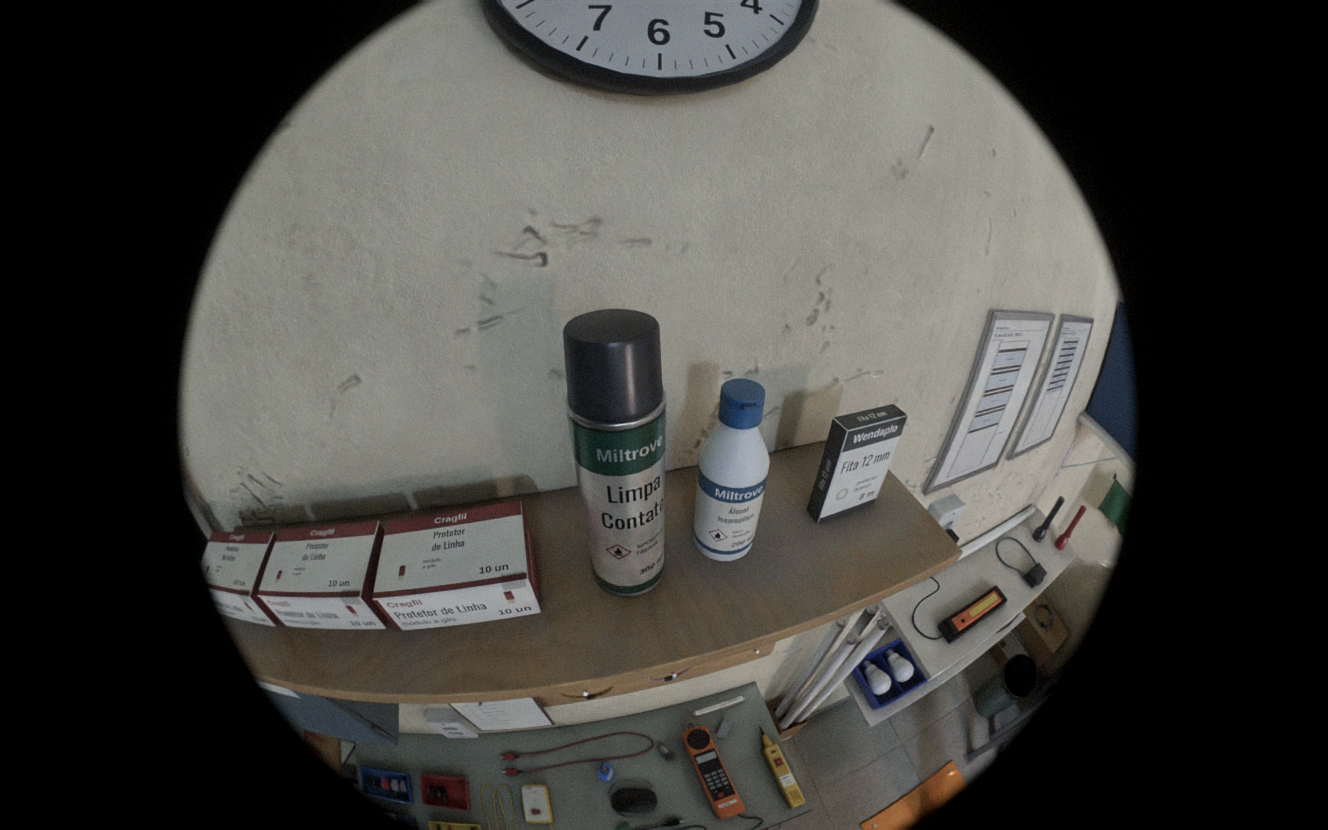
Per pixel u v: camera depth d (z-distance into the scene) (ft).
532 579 0.946
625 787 2.243
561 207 0.891
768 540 1.154
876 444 1.080
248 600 0.691
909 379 1.501
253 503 1.033
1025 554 2.605
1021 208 1.176
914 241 1.163
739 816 2.009
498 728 2.143
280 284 0.752
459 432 1.137
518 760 2.357
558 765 2.355
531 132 0.775
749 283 1.119
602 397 0.690
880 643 3.190
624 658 0.865
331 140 0.619
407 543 0.936
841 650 2.200
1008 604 2.256
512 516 1.034
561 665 0.843
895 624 2.350
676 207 0.957
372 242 0.797
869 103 0.877
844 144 0.941
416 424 1.085
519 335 1.036
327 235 0.744
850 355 1.352
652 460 0.791
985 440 1.930
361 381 0.969
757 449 0.933
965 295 1.346
